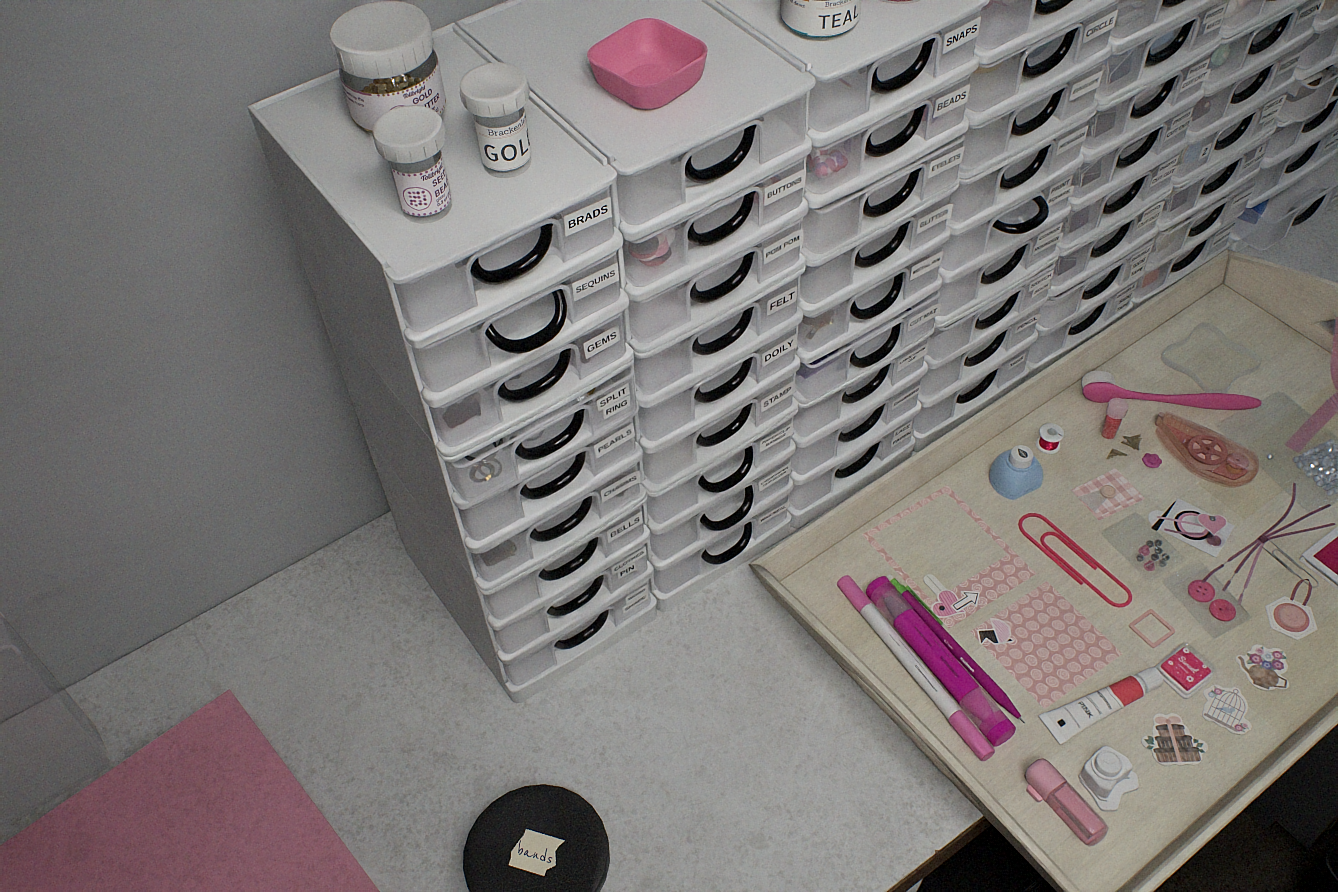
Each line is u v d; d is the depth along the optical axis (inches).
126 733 34.21
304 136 24.94
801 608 33.74
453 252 22.59
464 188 23.71
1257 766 31.92
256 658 35.53
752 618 35.71
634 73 25.71
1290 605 34.81
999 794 31.73
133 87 25.71
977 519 37.12
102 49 24.86
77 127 25.54
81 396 29.60
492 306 23.90
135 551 33.65
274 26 26.68
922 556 36.38
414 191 22.49
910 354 35.00
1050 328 39.17
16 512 30.57
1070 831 31.05
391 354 25.38
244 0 25.94
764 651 35.01
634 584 33.78
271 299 31.10
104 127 25.87
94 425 30.33
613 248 24.95
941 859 31.69
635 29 25.72
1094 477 37.94
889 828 31.65
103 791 31.99
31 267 26.84
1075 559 36.10
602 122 24.84
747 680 34.46
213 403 32.07
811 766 32.79
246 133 27.86
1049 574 35.82
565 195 23.46
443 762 33.29
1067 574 35.79
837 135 26.89
